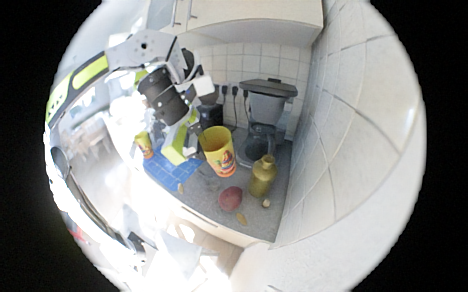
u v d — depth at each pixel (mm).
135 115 1165
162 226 846
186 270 173
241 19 219
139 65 104
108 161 1399
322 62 247
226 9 205
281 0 140
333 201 103
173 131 167
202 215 310
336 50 139
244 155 497
